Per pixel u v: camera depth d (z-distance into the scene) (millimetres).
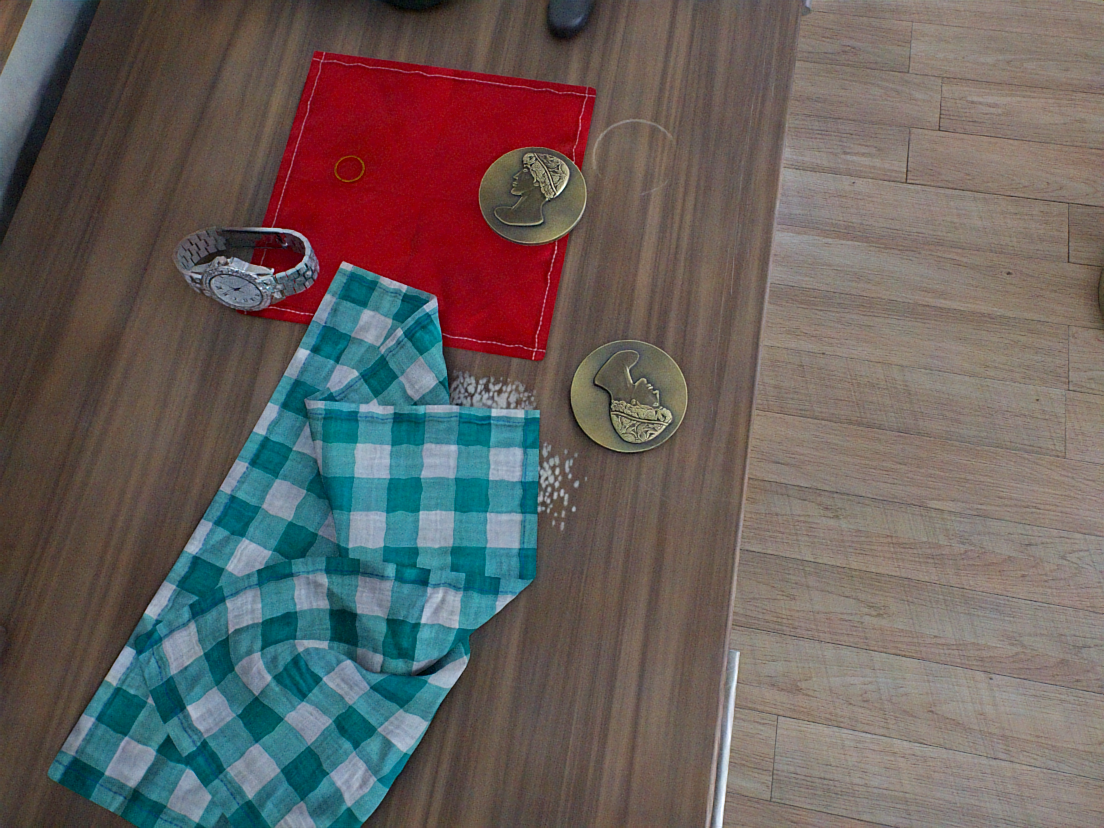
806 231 1384
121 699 379
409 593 377
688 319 427
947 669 1173
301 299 437
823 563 1222
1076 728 1146
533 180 445
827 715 1160
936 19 1500
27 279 446
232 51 486
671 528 395
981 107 1443
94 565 399
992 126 1431
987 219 1380
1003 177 1401
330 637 383
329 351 427
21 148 483
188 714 375
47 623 392
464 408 407
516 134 462
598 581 389
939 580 1210
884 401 1292
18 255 450
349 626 379
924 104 1449
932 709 1158
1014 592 1202
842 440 1276
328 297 435
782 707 1165
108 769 371
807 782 1136
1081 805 1119
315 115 470
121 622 391
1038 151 1413
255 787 365
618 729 370
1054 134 1422
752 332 424
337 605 382
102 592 395
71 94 480
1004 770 1133
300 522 401
